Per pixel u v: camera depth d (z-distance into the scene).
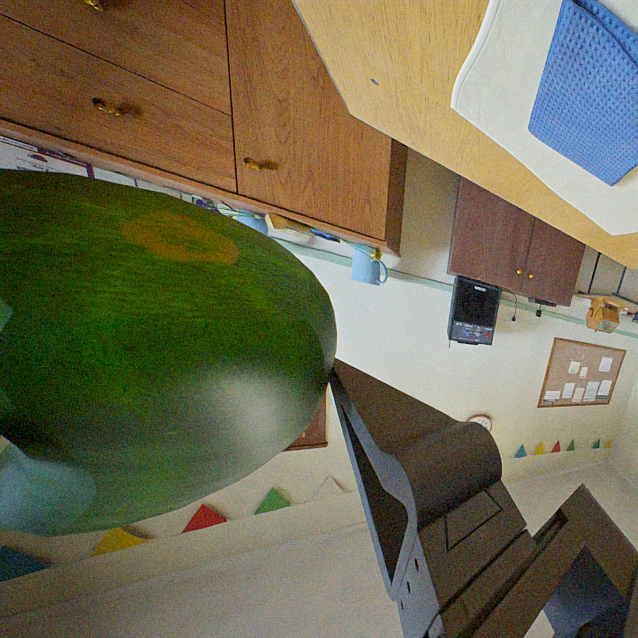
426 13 0.179
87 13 0.548
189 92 0.645
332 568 1.492
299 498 1.495
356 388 0.062
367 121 0.331
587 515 0.056
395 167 0.998
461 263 1.173
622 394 3.186
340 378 0.064
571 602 0.053
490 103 0.245
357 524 1.751
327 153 0.813
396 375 1.571
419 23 0.188
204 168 0.694
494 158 0.341
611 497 2.764
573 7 0.144
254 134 0.722
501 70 0.207
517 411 2.258
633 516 2.560
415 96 0.264
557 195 0.400
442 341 1.663
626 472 3.208
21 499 0.051
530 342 2.079
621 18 0.152
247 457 0.059
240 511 1.354
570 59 0.176
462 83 0.230
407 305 1.475
